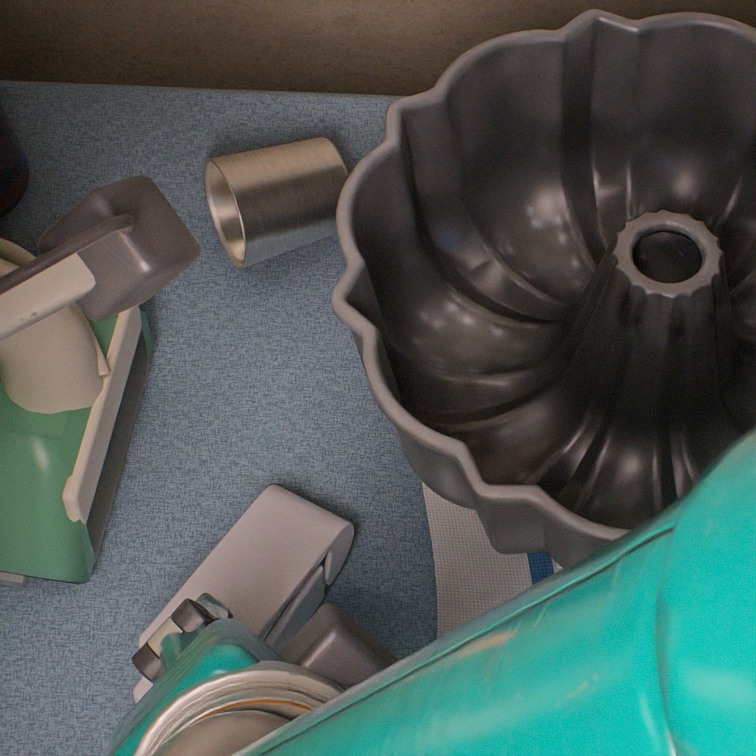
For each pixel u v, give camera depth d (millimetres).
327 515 750
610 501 791
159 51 1131
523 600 281
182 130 886
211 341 828
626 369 766
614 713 238
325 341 833
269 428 808
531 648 263
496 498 686
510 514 710
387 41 1127
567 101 831
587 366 783
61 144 877
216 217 855
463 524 790
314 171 826
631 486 793
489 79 808
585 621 252
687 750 222
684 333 751
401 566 780
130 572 769
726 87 833
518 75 815
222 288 843
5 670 744
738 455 238
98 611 760
